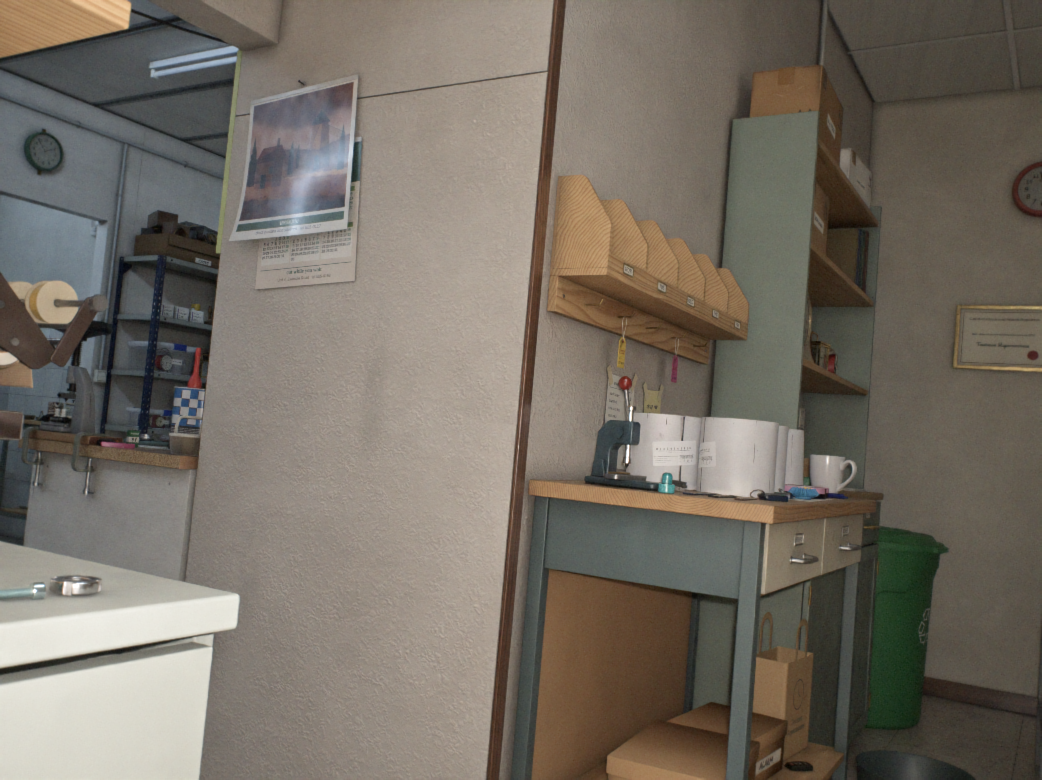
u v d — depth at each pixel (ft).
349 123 6.672
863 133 14.468
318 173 6.766
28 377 3.364
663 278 6.928
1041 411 13.407
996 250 13.903
